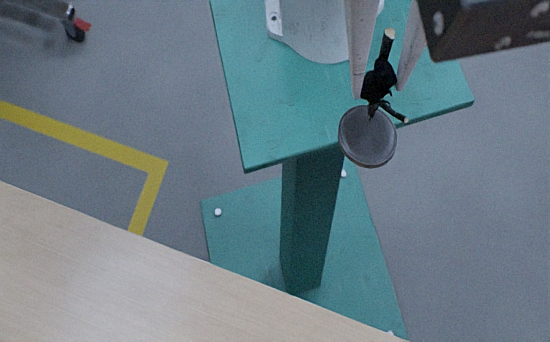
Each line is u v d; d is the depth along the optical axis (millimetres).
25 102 1754
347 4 290
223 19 766
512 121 1711
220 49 743
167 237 1555
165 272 560
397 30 755
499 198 1600
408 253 1530
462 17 173
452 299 1474
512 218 1573
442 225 1565
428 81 718
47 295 551
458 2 172
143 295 550
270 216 1567
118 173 1643
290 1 693
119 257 567
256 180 1630
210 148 1678
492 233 1554
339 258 1512
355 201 1585
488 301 1471
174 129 1708
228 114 1730
